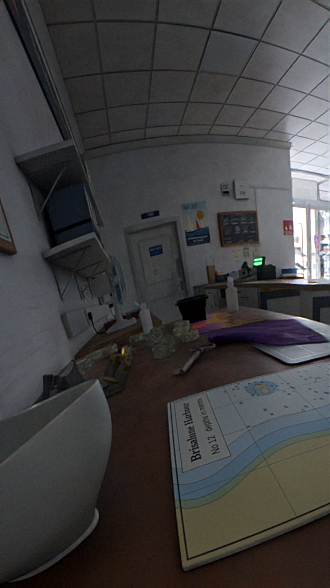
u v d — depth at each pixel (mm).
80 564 144
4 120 353
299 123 2411
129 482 197
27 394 482
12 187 424
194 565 133
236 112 2122
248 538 139
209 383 320
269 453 190
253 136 2761
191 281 4006
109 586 132
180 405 274
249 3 793
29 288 539
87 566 143
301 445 192
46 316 663
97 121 1658
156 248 3499
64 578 138
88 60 952
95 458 130
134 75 1247
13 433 151
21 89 449
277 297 2127
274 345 402
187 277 3925
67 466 114
